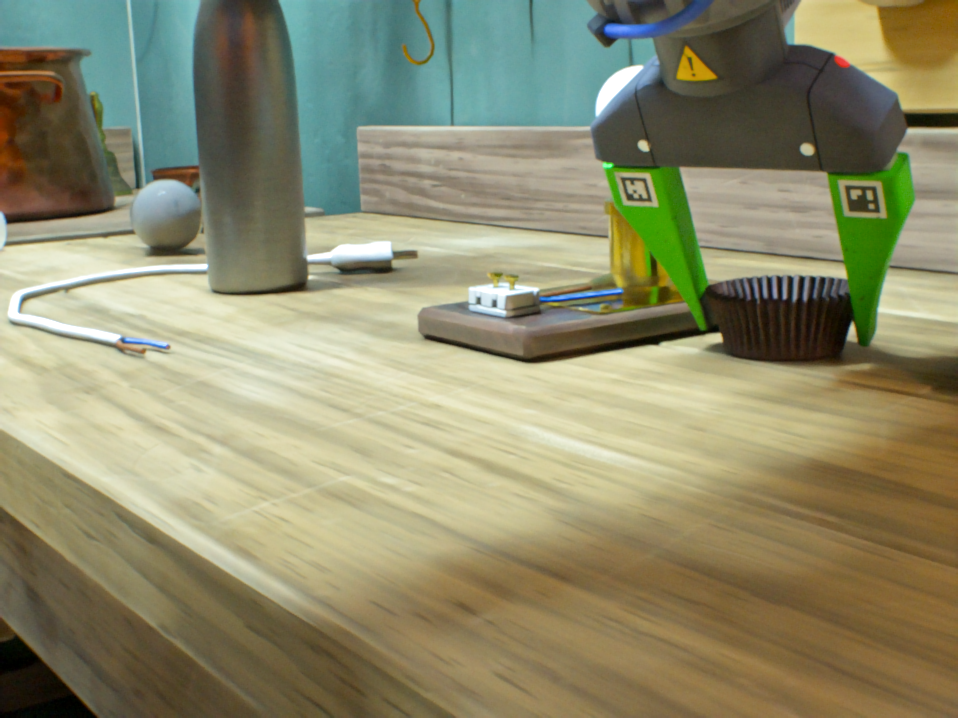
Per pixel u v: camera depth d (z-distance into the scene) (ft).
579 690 0.975
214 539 1.340
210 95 2.890
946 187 2.834
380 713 1.056
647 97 1.905
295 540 1.327
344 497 1.462
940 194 2.849
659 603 1.131
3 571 2.303
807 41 3.065
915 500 1.374
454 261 3.405
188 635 1.382
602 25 1.752
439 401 1.891
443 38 4.393
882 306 2.504
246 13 2.863
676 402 1.830
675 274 2.149
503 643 1.063
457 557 1.261
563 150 3.862
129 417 1.870
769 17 1.773
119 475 1.582
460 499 1.438
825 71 1.806
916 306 2.489
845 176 1.859
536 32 3.992
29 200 4.992
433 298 2.820
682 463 1.539
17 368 2.249
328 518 1.392
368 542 1.313
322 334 2.452
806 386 1.894
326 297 2.893
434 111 4.496
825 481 1.450
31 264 3.701
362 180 4.819
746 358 2.085
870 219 1.886
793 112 1.801
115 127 6.528
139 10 6.451
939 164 2.840
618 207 2.108
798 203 3.172
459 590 1.178
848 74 1.816
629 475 1.501
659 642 1.053
